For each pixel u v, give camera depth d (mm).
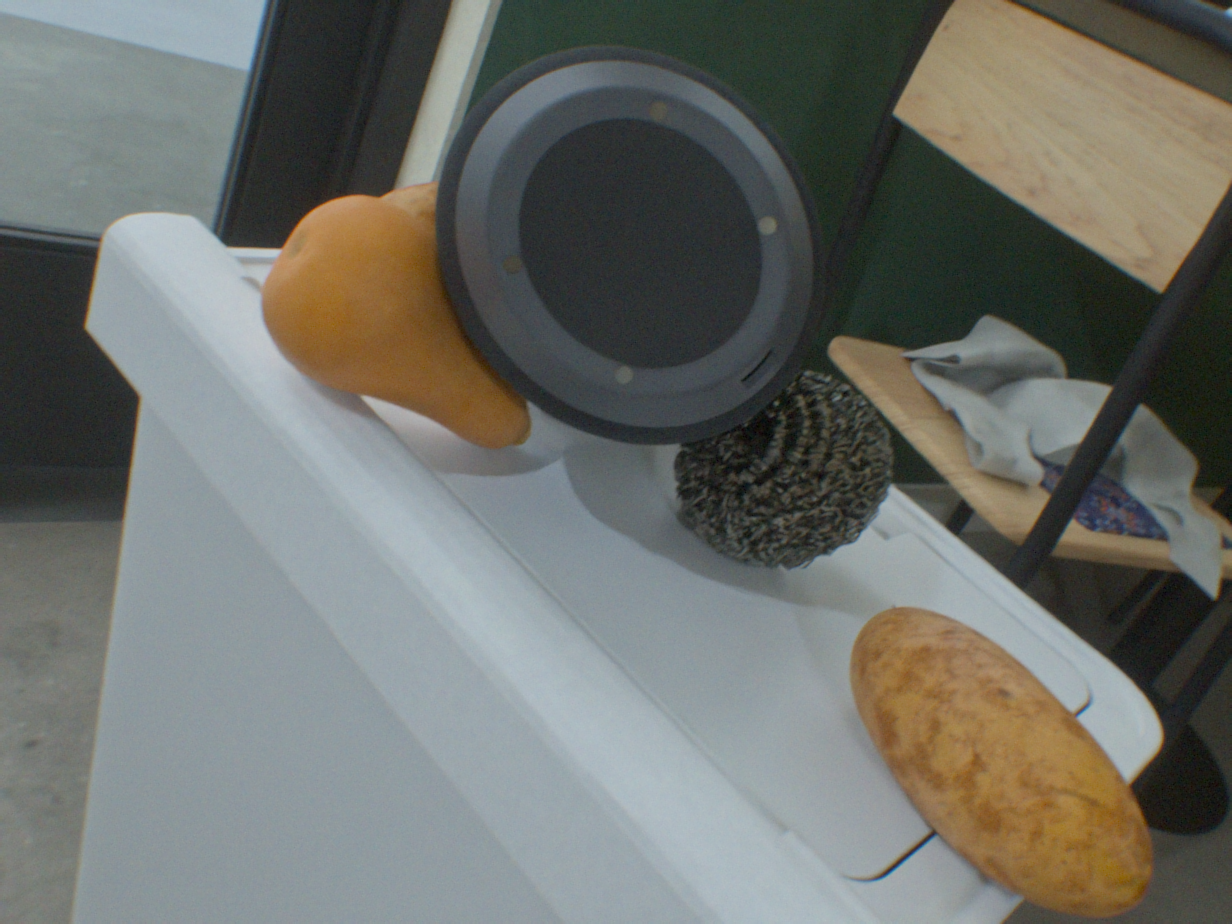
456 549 353
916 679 353
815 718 384
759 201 344
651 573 419
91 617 1046
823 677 407
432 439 437
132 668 521
